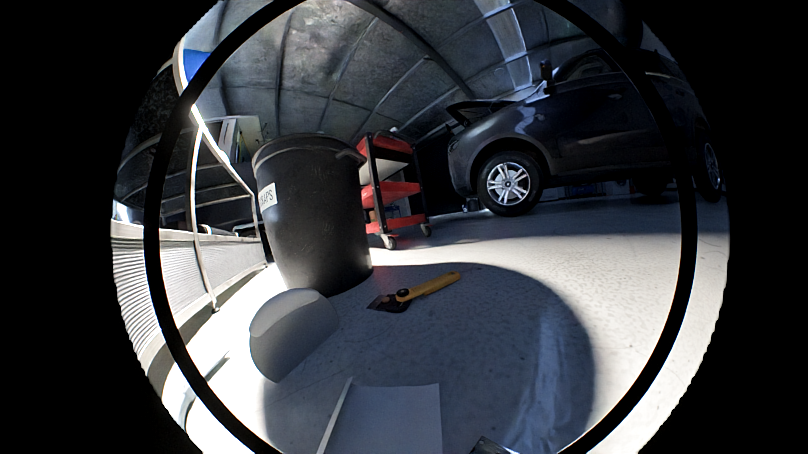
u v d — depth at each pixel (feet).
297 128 12.721
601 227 1.335
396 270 1.688
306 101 9.518
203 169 0.981
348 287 1.286
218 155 1.017
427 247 2.635
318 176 1.064
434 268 1.539
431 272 1.444
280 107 8.619
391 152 3.214
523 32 4.002
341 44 5.138
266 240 5.800
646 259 0.377
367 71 8.575
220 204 3.714
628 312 0.245
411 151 3.546
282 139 0.817
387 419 0.242
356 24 3.837
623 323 0.228
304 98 9.009
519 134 3.601
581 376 0.188
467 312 0.737
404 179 29.546
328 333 0.655
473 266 1.372
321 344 0.583
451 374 0.392
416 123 18.817
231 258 1.405
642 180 2.572
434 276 1.333
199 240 0.657
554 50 4.528
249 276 2.374
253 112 7.045
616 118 1.355
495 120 4.030
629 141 1.320
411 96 13.046
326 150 1.093
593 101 1.657
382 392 0.342
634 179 3.116
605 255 0.726
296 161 0.925
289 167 0.905
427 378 0.392
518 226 2.879
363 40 5.396
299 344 0.473
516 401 0.226
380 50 6.631
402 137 2.915
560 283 0.697
